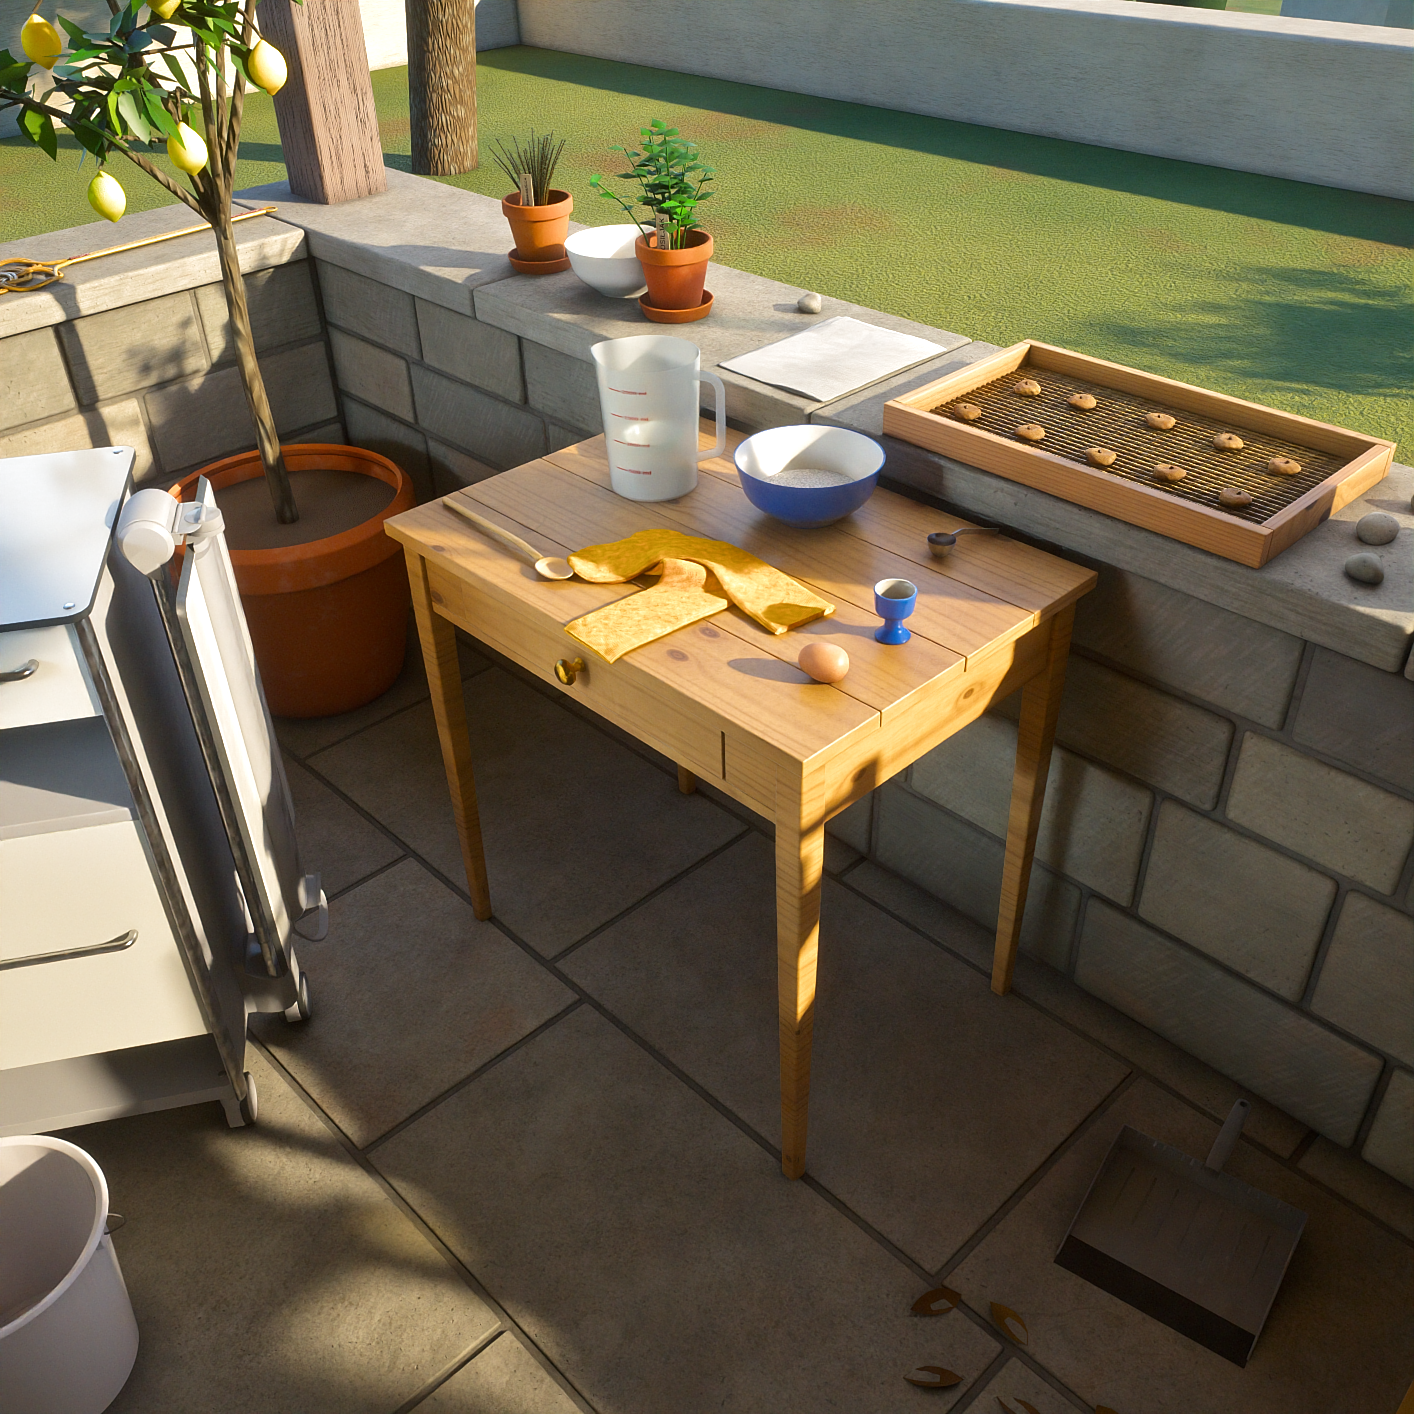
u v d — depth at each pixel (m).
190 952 1.705
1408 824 1.574
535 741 2.678
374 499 2.737
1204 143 6.106
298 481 2.815
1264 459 1.768
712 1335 1.667
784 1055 1.708
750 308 2.335
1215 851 1.790
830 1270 1.733
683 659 1.551
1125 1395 1.593
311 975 2.179
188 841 1.781
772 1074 1.991
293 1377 1.638
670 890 2.318
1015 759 1.857
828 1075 1.987
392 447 2.990
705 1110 1.942
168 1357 1.663
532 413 2.548
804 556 1.740
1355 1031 1.749
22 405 2.579
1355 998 1.727
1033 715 1.795
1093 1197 1.805
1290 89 5.747
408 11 6.117
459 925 2.263
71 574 1.475
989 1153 1.870
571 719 2.735
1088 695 1.837
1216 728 1.708
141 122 2.098
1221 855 1.786
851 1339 1.658
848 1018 2.075
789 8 7.446
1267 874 1.745
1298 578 1.544
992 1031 2.046
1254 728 1.680
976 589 1.664
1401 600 1.499
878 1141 1.891
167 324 2.709
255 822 1.715
